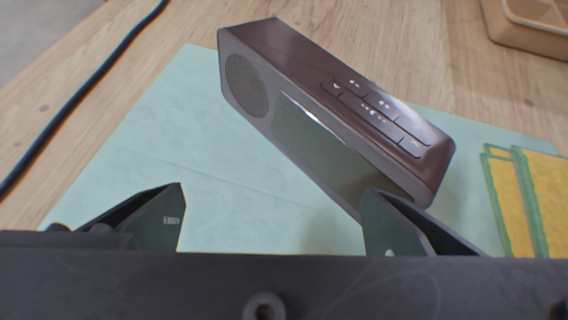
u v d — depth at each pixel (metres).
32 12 1.633
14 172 0.188
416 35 0.326
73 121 0.221
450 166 0.225
